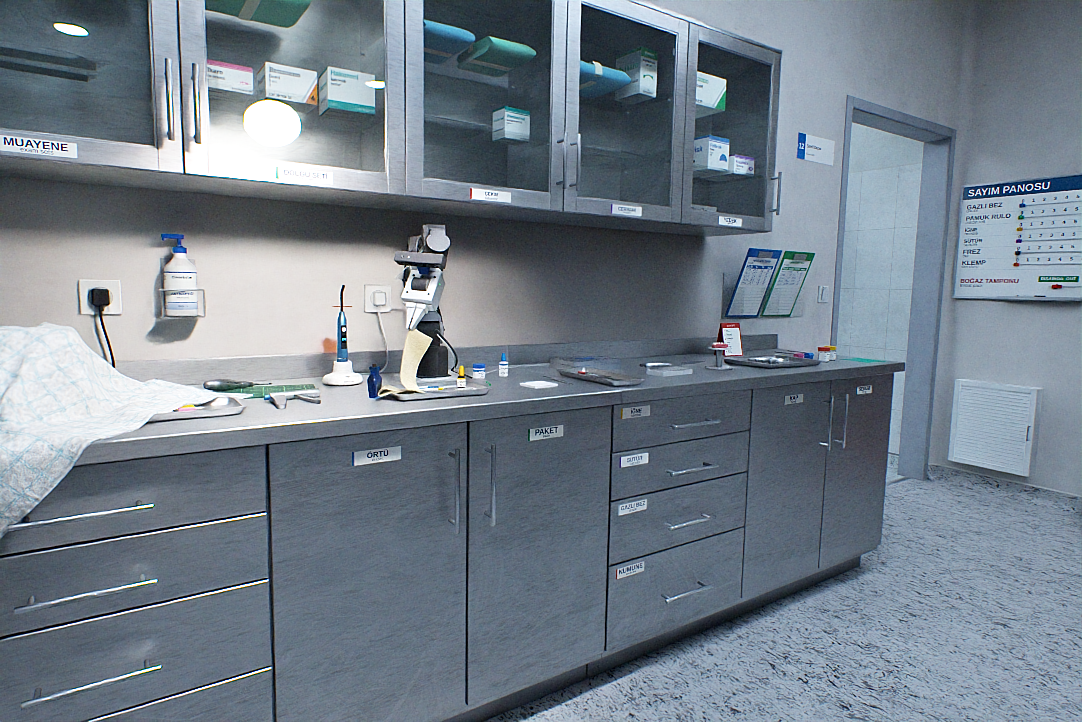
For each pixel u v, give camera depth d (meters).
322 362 1.885
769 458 2.215
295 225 1.826
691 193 2.234
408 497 1.470
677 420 1.941
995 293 3.787
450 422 1.470
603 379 1.826
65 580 1.121
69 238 1.542
